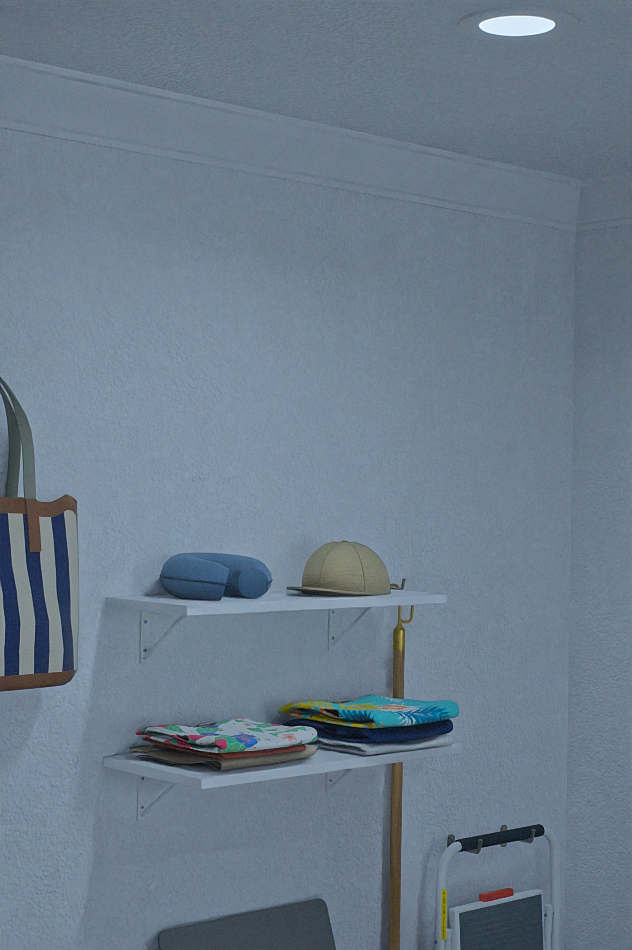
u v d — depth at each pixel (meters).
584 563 4.035
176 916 3.263
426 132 3.456
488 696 3.870
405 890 3.690
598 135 3.456
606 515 3.988
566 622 4.059
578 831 4.034
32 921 3.041
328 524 3.528
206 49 2.827
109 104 3.076
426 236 3.722
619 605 3.955
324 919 3.461
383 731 3.198
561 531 4.044
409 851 3.698
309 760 3.138
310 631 3.495
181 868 3.270
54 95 2.999
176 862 3.262
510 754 3.923
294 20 2.641
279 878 3.442
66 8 2.596
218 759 2.997
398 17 2.614
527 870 3.967
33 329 3.035
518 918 3.824
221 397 3.331
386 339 3.640
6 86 2.934
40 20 2.667
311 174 3.469
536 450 3.980
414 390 3.700
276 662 3.433
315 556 3.335
